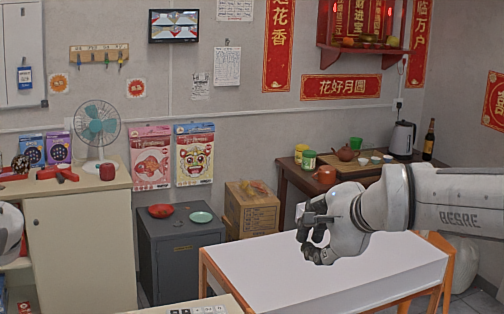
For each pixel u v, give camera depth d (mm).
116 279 2395
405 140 2993
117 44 2407
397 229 598
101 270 2347
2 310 2278
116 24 2386
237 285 1648
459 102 2996
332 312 1669
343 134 3137
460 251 2758
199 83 2658
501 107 2672
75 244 2251
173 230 2518
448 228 511
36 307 2442
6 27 2164
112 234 2309
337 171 2671
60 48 2316
